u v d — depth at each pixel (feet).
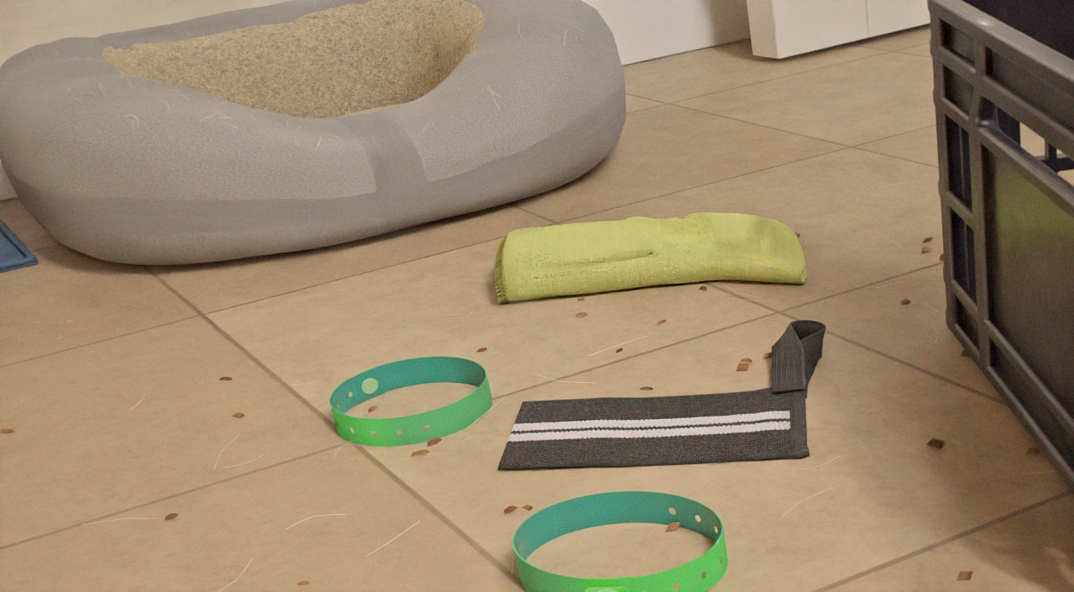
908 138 3.756
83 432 2.593
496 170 3.468
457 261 3.247
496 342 2.765
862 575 1.866
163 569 2.094
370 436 2.388
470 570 1.991
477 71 3.579
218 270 3.391
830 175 3.530
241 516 2.220
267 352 2.857
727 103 4.343
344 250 3.422
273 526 2.177
